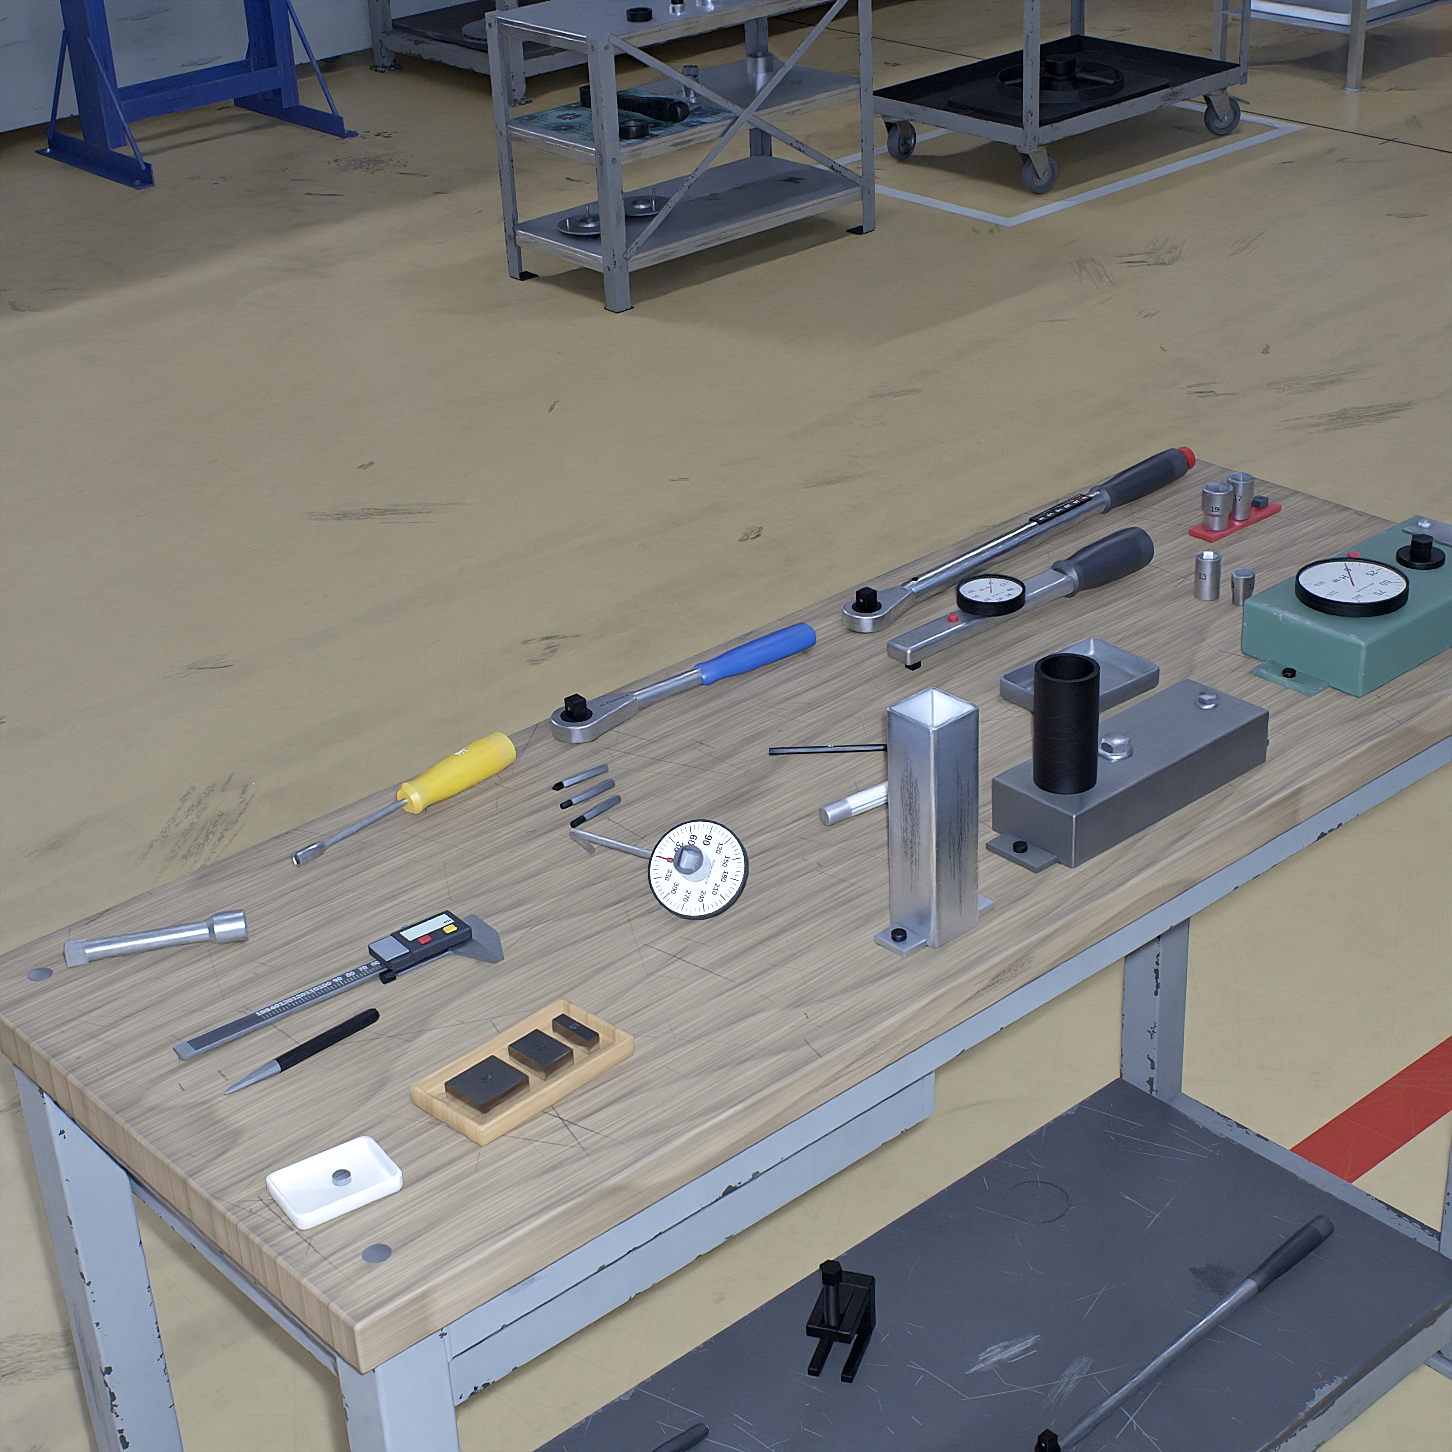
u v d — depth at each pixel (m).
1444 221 5.830
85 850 3.562
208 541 4.520
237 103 7.349
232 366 5.347
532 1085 1.575
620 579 4.289
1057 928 1.717
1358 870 3.351
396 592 4.286
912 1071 1.701
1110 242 5.812
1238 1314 2.397
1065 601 2.166
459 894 1.788
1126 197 6.121
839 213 6.119
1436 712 1.967
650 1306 2.655
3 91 6.945
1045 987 1.774
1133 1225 2.519
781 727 1.988
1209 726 1.861
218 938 1.734
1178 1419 2.278
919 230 5.965
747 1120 1.560
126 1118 1.571
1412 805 3.494
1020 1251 2.493
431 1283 1.420
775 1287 2.672
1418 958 3.161
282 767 3.752
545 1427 2.504
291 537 4.518
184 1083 1.601
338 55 7.790
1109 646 2.049
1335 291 5.431
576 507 4.577
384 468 4.790
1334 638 1.978
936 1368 2.352
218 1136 1.550
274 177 6.655
